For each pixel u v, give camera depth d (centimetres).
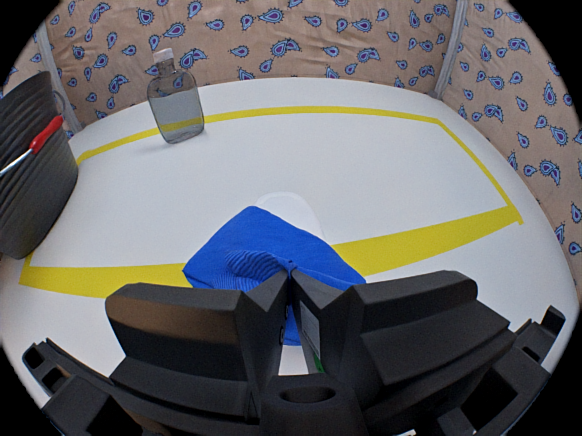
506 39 15.0
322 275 10.6
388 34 38.8
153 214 20.4
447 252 17.5
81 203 21.6
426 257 17.3
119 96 41.9
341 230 19.4
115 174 25.2
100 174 25.6
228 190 22.5
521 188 26.2
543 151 19.0
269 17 35.1
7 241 9.3
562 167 13.4
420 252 17.7
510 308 12.1
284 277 8.4
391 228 19.5
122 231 18.9
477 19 20.1
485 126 38.5
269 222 15.6
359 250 18.0
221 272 15.5
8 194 8.4
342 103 38.8
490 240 18.1
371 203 21.5
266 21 36.0
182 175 24.2
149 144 29.8
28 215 12.8
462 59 36.2
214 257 16.1
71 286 13.9
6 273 11.0
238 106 36.9
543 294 11.2
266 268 11.1
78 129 41.4
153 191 22.6
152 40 32.4
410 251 17.8
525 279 13.7
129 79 39.0
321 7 33.3
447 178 25.1
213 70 45.3
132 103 45.6
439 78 48.9
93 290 14.2
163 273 16.3
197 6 28.5
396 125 34.2
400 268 16.8
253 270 12.0
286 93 41.5
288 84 46.2
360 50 44.3
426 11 28.9
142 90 43.5
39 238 15.7
